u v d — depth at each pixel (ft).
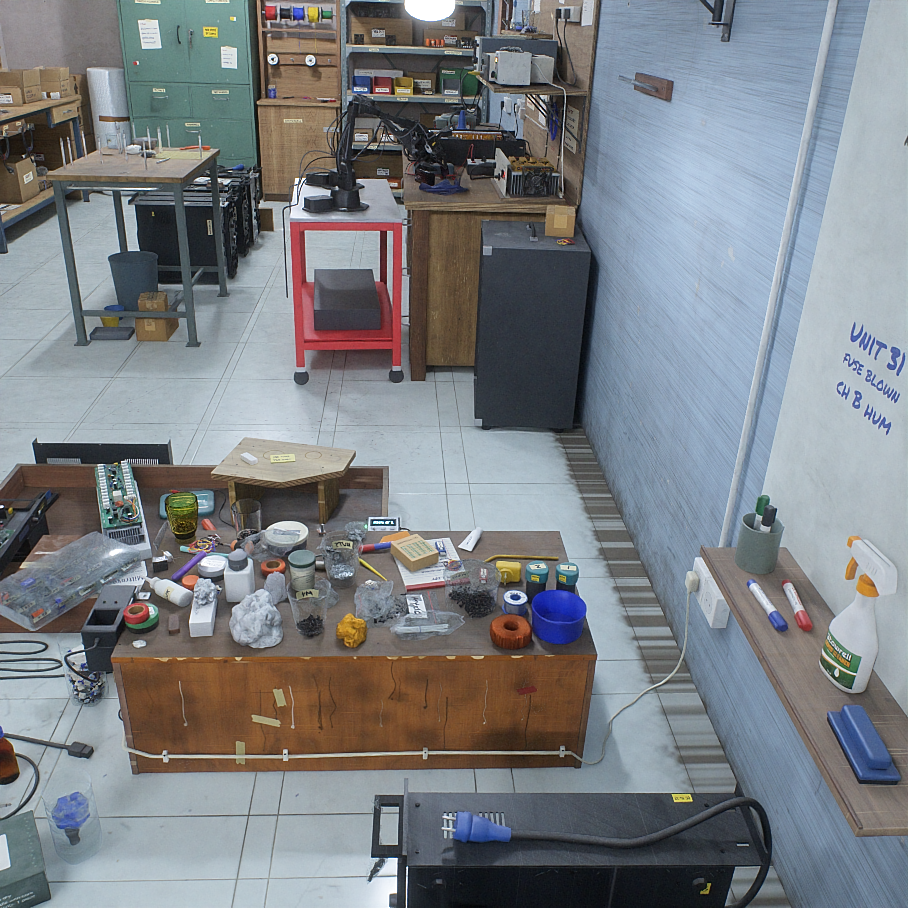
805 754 5.537
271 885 5.717
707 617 6.957
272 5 24.600
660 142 8.696
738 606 5.148
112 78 24.217
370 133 24.981
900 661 4.463
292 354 14.450
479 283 12.670
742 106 6.628
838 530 5.106
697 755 6.866
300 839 6.044
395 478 10.758
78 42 24.755
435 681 6.240
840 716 4.292
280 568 6.895
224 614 6.455
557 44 13.179
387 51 23.872
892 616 4.540
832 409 5.188
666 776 6.664
